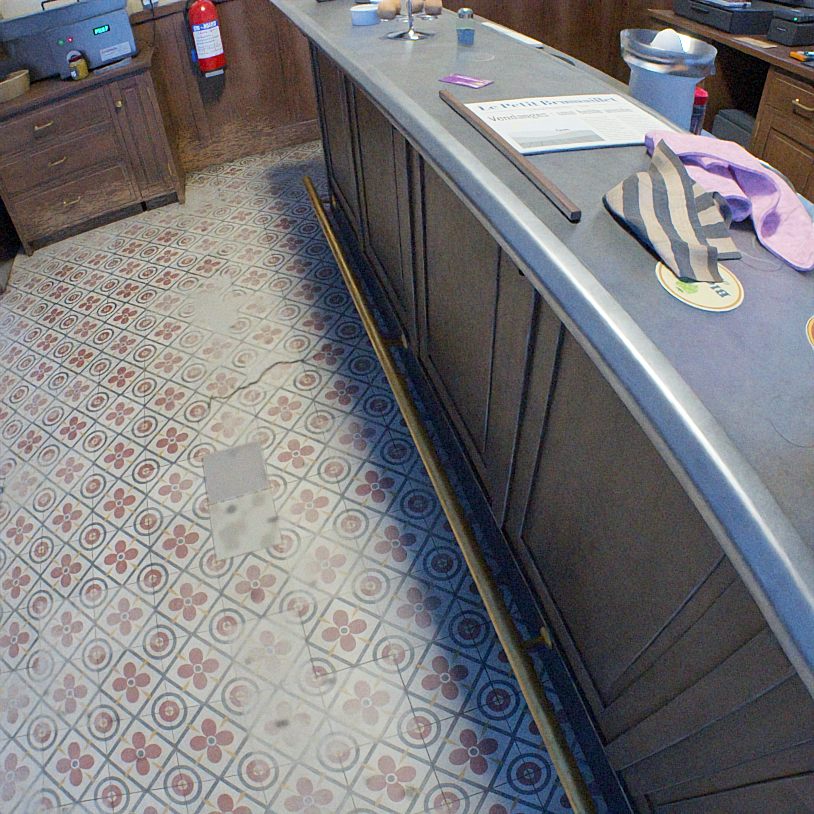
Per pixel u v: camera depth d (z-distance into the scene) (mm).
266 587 1513
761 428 395
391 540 1590
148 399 2012
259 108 3181
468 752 1195
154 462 1818
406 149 1314
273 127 3299
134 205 2952
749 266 533
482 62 1018
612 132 748
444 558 1543
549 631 1227
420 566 1532
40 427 1958
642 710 853
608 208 610
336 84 1913
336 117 2085
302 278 2424
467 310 1261
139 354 2182
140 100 2513
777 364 438
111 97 2436
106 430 1926
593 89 900
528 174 657
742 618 556
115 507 1706
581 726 1137
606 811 1061
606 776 1038
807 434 387
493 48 1097
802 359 440
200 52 2680
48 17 2215
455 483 1701
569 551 1045
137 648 1395
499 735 1217
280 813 1111
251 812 1111
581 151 715
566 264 528
